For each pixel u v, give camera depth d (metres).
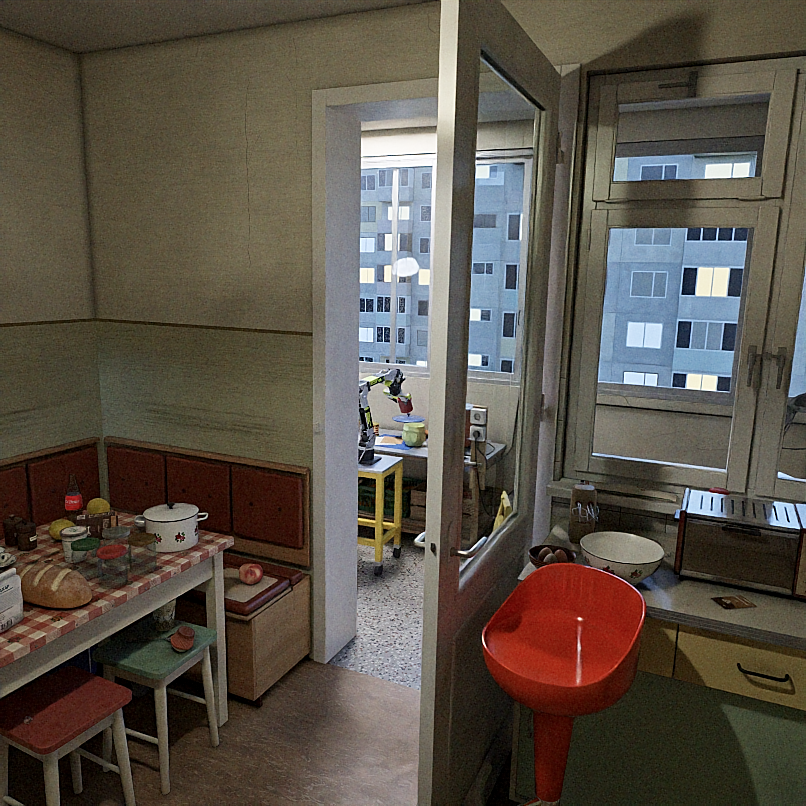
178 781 2.308
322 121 2.589
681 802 1.925
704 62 2.076
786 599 1.862
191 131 2.859
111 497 3.325
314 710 2.698
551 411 2.407
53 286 3.046
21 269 2.900
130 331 3.186
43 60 2.894
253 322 2.888
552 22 2.207
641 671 1.894
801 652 1.690
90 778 2.312
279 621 2.773
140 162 2.997
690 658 1.806
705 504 1.986
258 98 2.700
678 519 1.998
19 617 1.857
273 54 2.641
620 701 1.934
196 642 2.339
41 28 2.718
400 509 4.101
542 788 1.736
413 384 4.687
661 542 2.245
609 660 1.665
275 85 2.659
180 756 2.426
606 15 2.138
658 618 1.799
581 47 2.183
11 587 1.825
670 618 1.786
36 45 2.859
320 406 2.804
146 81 2.912
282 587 2.775
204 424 3.093
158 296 3.081
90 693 2.046
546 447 2.437
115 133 3.028
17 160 2.835
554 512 2.477
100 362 3.300
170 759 2.410
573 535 2.211
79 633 1.956
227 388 3.004
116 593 2.040
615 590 1.765
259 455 2.992
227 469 2.997
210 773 2.348
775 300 2.119
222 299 2.936
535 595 1.861
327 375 2.784
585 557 1.929
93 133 3.081
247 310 2.891
